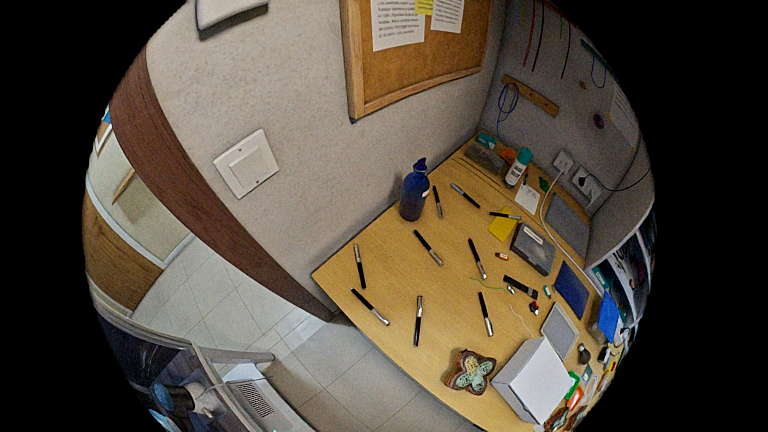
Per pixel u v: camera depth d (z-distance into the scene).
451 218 0.690
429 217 0.693
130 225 0.880
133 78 0.055
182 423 0.178
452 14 0.300
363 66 0.295
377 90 0.357
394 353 0.488
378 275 0.599
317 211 0.496
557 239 0.632
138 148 0.124
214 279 1.337
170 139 0.160
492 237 0.649
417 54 0.348
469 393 0.411
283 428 0.610
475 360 0.410
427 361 0.472
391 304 0.556
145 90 0.089
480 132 0.951
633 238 0.404
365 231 0.672
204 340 1.087
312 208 0.475
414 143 0.623
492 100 0.824
